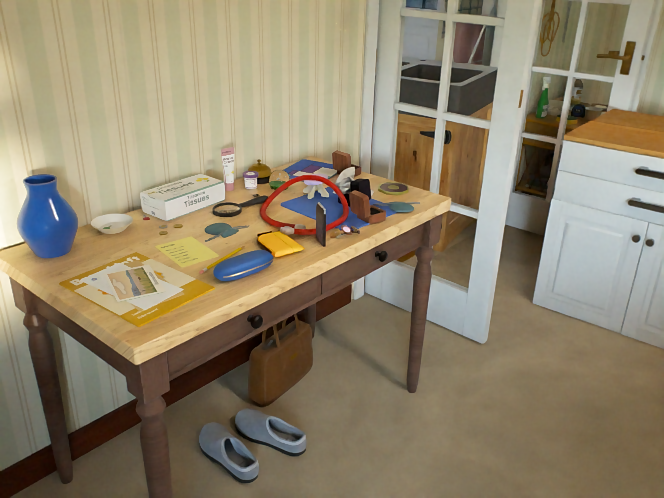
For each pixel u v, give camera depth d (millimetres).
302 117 2334
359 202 1797
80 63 1660
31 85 1586
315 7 2218
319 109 2389
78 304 1404
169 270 1547
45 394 1777
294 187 2094
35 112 1612
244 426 2106
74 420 1985
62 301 1420
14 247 1648
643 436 2178
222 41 1969
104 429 2063
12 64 1539
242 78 2071
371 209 1877
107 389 2043
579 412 2278
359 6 2384
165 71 1852
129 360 1288
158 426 1409
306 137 2382
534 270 3253
